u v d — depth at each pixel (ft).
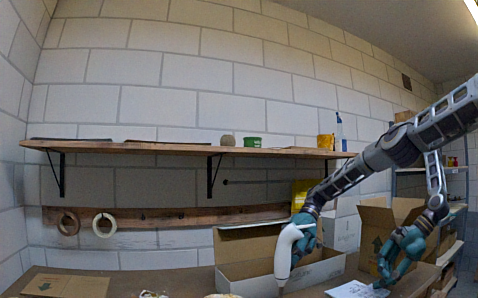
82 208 3.039
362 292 2.354
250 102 4.295
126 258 3.281
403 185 6.116
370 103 5.687
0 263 1.753
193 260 3.683
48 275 2.369
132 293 2.362
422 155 6.808
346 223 3.898
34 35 2.518
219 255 2.933
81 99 3.193
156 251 3.478
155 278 3.082
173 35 3.834
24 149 2.775
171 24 3.831
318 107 4.921
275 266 2.254
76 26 3.157
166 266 3.507
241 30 4.352
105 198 3.255
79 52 3.186
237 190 4.071
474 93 1.085
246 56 4.346
